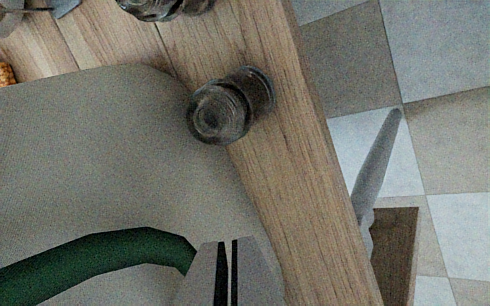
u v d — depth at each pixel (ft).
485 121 3.198
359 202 2.037
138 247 0.803
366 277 1.329
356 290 1.370
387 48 3.308
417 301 4.225
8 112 0.855
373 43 3.344
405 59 3.278
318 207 1.301
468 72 3.109
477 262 3.730
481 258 3.696
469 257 3.745
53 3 1.471
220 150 1.364
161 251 0.867
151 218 1.111
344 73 3.567
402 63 3.302
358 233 1.328
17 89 0.928
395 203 3.867
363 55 3.423
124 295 0.960
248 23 1.146
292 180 1.306
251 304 0.313
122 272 0.975
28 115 0.872
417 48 3.203
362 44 3.389
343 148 3.885
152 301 1.017
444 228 3.737
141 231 0.824
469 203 3.530
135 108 1.081
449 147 3.407
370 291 1.345
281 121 1.230
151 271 1.040
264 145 1.301
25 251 0.820
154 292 1.029
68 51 1.563
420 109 3.387
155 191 1.111
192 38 1.261
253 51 1.175
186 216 1.207
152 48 1.357
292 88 1.164
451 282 3.942
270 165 1.324
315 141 1.202
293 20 1.131
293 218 1.373
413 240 2.133
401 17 3.166
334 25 3.435
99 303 0.917
